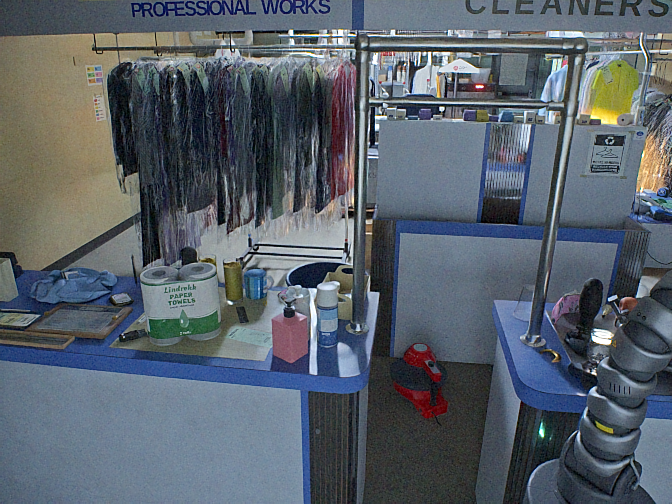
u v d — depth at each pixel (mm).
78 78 4605
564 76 5617
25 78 3949
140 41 5634
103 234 5152
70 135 4548
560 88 5648
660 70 5313
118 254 4883
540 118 2944
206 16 3085
